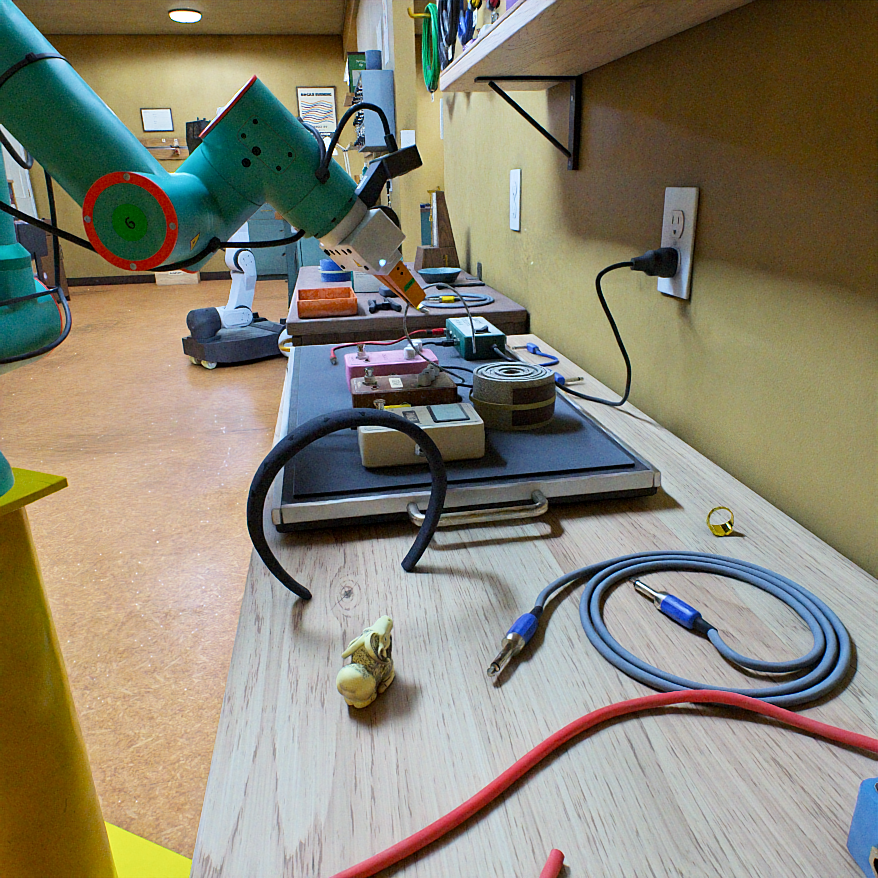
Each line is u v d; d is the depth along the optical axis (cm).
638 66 84.0
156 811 127.4
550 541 57.7
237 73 781.0
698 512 61.9
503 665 43.1
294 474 63.7
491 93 155.3
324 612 49.0
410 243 365.0
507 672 42.5
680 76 74.5
